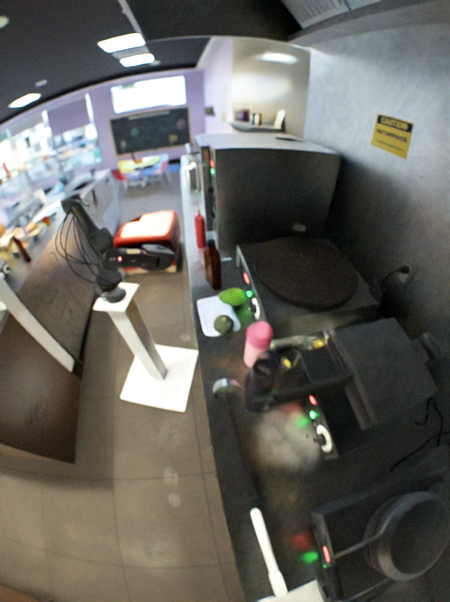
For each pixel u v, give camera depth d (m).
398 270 0.652
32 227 1.371
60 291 1.451
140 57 2.526
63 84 2.717
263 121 1.554
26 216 1.644
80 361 1.606
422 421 0.532
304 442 0.541
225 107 2.606
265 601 0.249
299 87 0.934
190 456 1.250
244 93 1.802
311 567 0.311
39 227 1.388
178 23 0.536
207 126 4.810
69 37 0.958
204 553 0.845
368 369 0.405
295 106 1.057
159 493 1.086
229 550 0.860
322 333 0.778
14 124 3.285
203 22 0.551
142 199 3.914
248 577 0.307
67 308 1.529
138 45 1.888
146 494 1.075
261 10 0.502
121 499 1.035
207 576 0.740
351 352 0.434
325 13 0.336
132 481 1.121
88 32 1.016
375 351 0.432
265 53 1.094
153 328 1.912
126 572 0.704
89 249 0.767
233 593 0.657
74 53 1.439
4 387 0.766
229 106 2.471
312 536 0.370
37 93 2.500
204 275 0.988
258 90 1.467
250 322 0.816
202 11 0.493
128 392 1.504
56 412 1.145
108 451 1.235
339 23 0.339
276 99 1.242
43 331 1.189
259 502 0.443
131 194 4.171
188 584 0.694
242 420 0.590
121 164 4.538
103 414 1.404
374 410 0.349
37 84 1.980
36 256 1.183
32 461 1.092
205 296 0.903
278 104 1.243
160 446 1.285
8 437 0.689
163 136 5.110
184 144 5.412
